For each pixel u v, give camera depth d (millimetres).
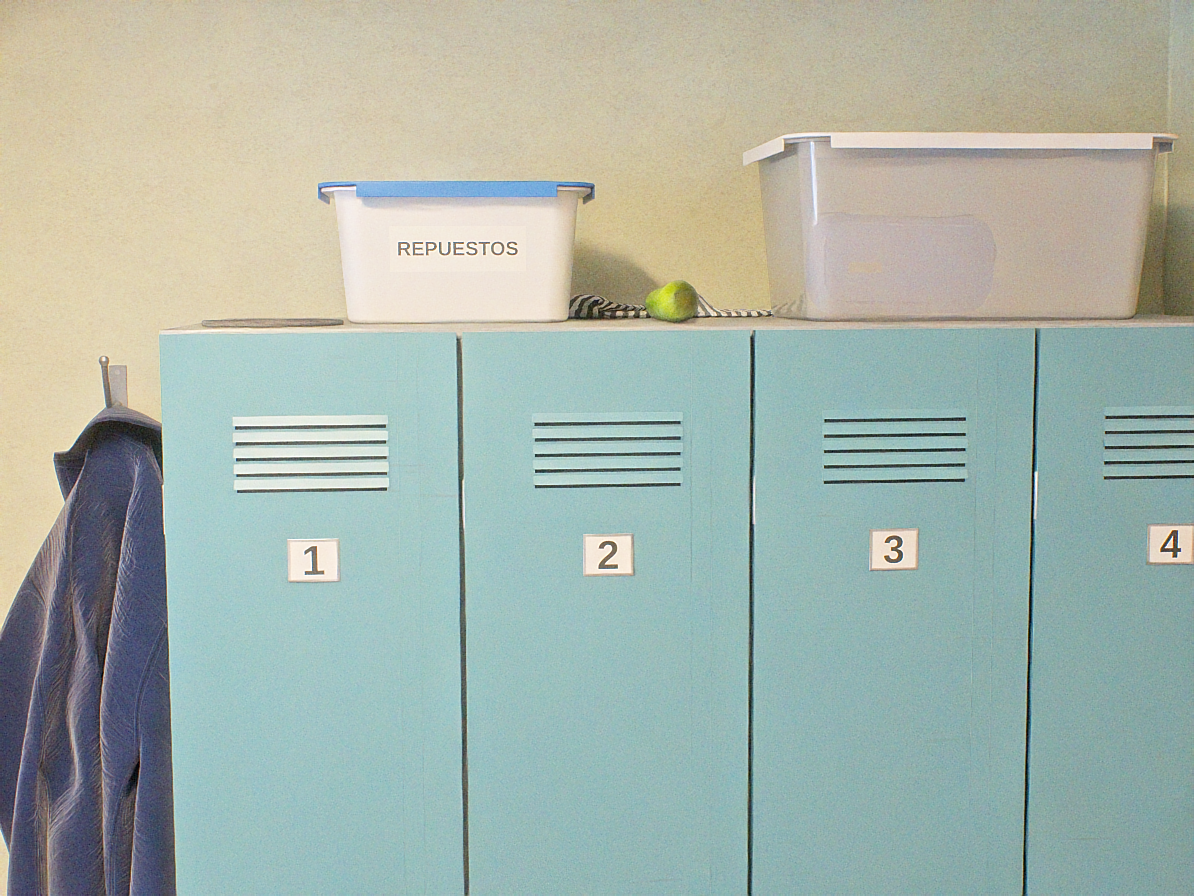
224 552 1627
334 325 1719
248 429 1617
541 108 2103
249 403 1614
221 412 1613
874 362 1666
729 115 2126
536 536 1653
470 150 2101
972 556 1696
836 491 1676
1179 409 1698
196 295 2089
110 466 2059
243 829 1657
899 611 1695
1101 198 2181
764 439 1664
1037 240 2179
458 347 1645
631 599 1669
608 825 1690
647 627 1673
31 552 2103
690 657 1680
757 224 2143
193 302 2089
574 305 1980
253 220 2086
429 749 1666
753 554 1683
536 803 1681
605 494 1655
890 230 1919
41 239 2065
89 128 2056
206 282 2088
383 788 1666
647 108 2115
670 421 1653
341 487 1628
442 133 2096
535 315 1804
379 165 2093
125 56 2051
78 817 2004
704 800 1697
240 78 2066
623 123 2115
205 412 1612
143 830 1999
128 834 2012
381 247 1775
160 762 2013
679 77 2115
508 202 1778
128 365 2090
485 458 1641
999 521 1695
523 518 1650
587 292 2133
